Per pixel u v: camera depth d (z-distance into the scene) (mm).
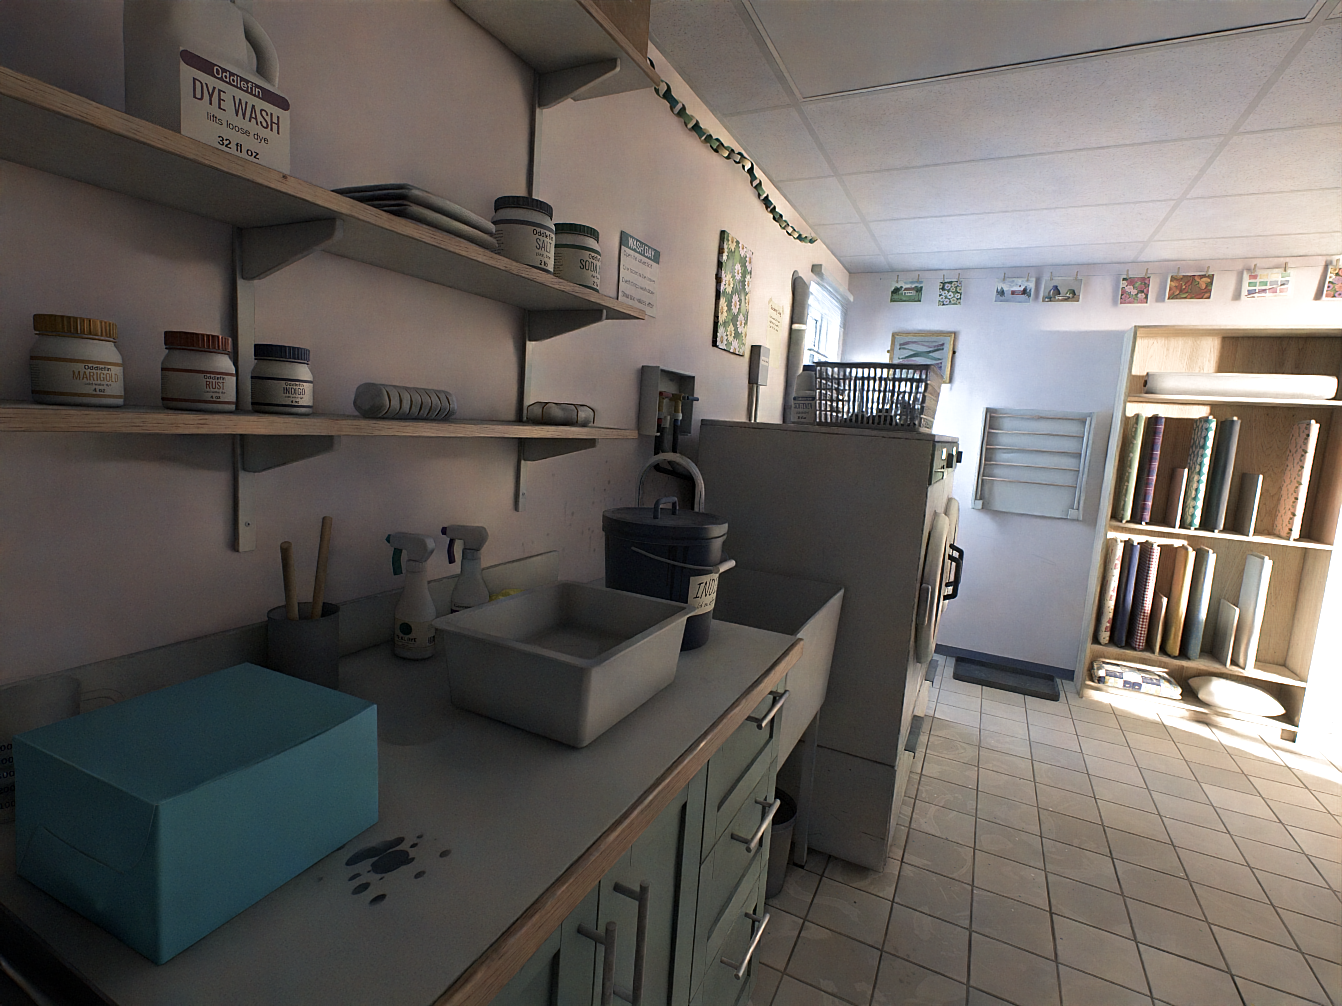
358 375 1073
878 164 2455
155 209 796
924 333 3962
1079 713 3306
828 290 3741
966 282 3858
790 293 3108
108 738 552
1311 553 3198
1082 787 2585
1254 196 2514
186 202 770
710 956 1120
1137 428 3333
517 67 1318
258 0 873
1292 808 2536
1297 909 1963
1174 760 2867
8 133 589
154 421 618
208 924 512
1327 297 3148
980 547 3929
